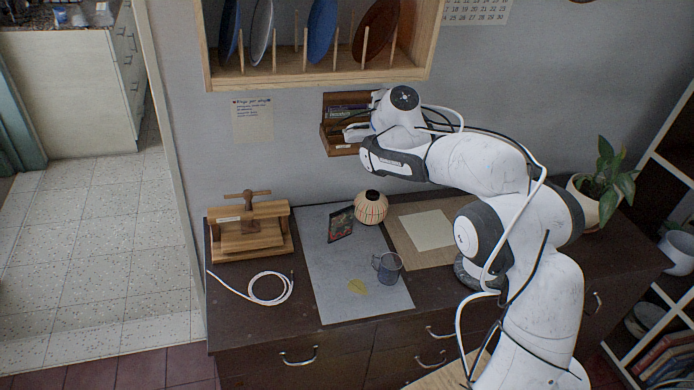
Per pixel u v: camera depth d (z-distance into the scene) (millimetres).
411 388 1130
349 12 1197
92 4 2688
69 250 2333
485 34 1348
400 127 1031
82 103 2707
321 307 1242
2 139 2614
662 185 1864
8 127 2577
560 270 644
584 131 1746
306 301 1255
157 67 1152
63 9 2420
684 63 1641
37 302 2083
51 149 2850
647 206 1943
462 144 787
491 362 765
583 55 1496
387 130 1032
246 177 1474
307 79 1051
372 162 1003
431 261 1403
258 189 1520
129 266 2282
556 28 1398
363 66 1118
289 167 1492
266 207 1359
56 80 2582
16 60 2459
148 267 2286
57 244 2358
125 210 2589
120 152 2987
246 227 1389
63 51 2490
